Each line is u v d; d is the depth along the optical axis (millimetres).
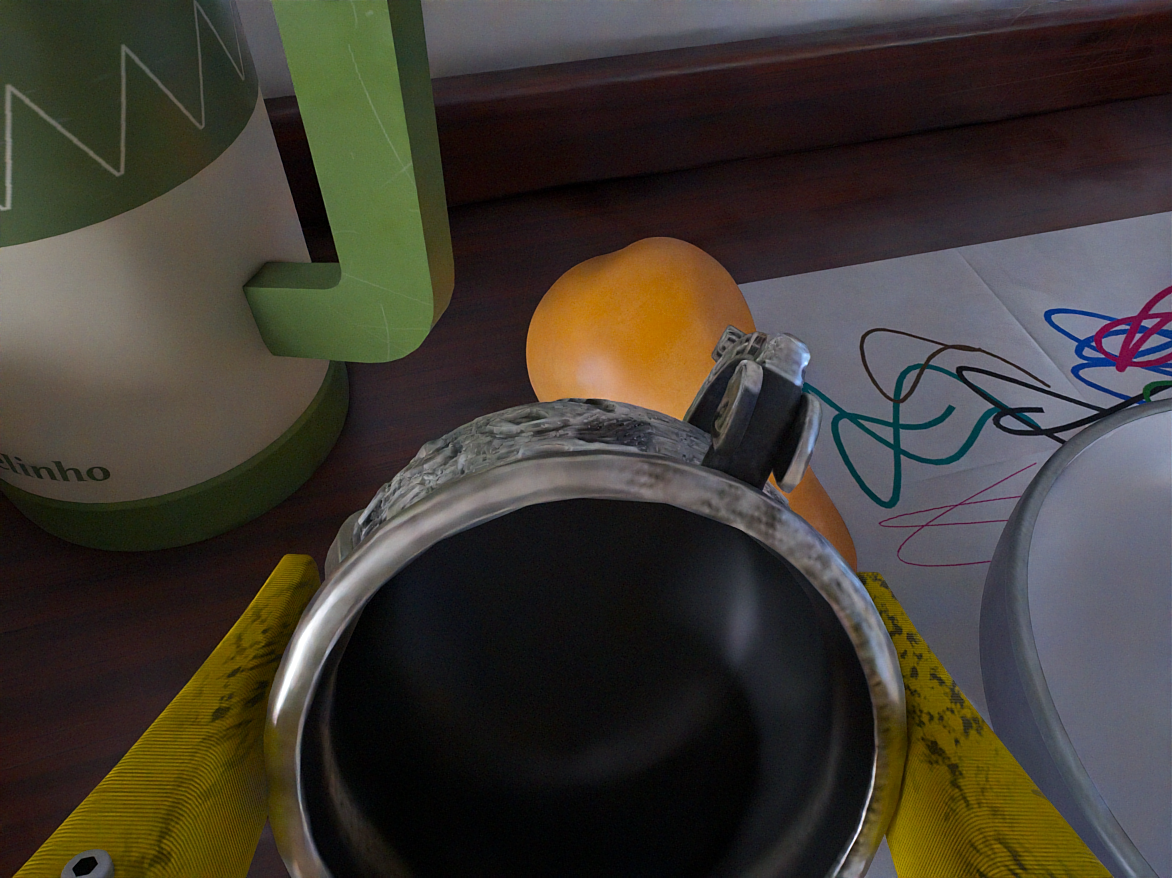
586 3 325
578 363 216
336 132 151
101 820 68
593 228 334
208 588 228
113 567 231
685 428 97
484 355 288
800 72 339
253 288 195
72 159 151
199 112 167
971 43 355
